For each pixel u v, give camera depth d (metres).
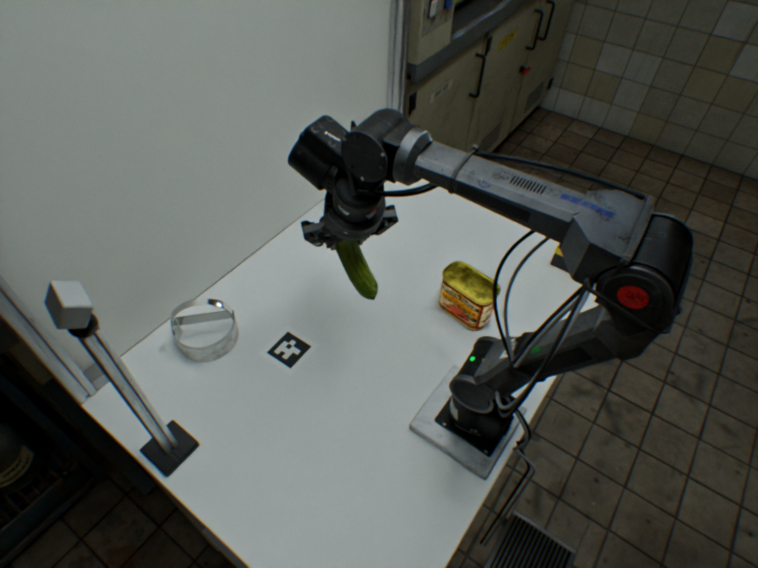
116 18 0.582
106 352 0.538
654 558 1.451
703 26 2.389
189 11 0.652
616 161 2.748
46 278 0.663
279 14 0.774
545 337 0.546
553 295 0.939
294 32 0.816
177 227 0.806
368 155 0.486
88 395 0.788
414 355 0.846
